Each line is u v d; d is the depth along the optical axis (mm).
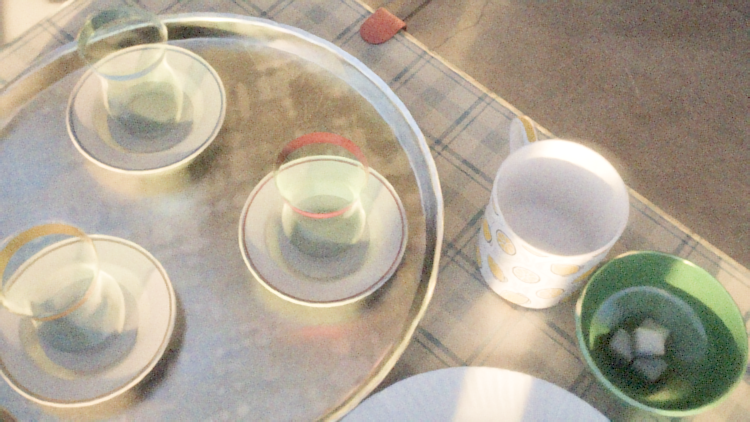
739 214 1426
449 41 1588
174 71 584
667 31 1624
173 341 500
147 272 505
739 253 1388
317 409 484
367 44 624
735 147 1494
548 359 508
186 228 538
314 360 498
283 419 480
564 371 504
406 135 569
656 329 502
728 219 1420
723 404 498
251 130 578
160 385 487
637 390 489
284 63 608
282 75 602
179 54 587
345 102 593
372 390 494
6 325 485
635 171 1460
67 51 584
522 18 1624
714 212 1425
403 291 523
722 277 540
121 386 468
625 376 496
